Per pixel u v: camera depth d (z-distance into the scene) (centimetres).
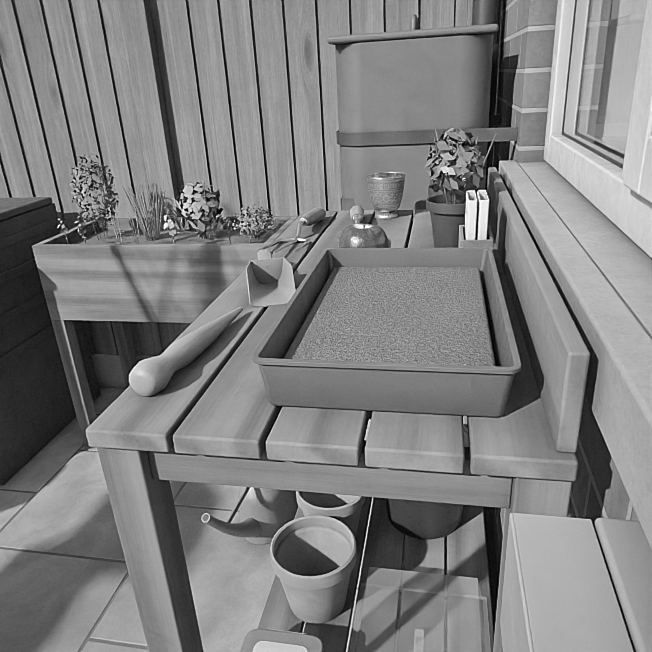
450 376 50.0
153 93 186.6
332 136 184.7
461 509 127.1
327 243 108.5
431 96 127.1
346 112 133.0
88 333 232.6
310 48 175.2
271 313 77.6
